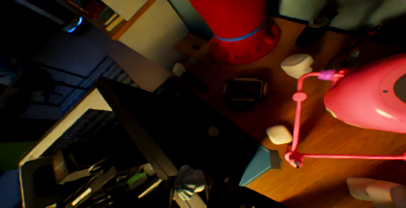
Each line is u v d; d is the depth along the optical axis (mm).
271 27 386
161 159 191
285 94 337
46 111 2528
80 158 340
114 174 287
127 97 290
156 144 201
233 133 356
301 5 356
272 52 379
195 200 159
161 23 879
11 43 3768
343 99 193
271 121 332
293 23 379
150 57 1026
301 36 303
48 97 2492
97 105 359
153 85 1665
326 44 333
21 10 3629
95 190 294
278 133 302
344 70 238
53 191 344
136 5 730
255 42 354
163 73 1657
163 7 813
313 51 340
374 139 258
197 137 338
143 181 375
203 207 154
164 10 829
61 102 2400
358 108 176
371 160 251
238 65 407
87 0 1091
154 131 227
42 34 3935
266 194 296
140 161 350
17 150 1779
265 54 376
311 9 349
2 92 1423
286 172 294
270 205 81
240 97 340
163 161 189
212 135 353
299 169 287
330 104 237
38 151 363
